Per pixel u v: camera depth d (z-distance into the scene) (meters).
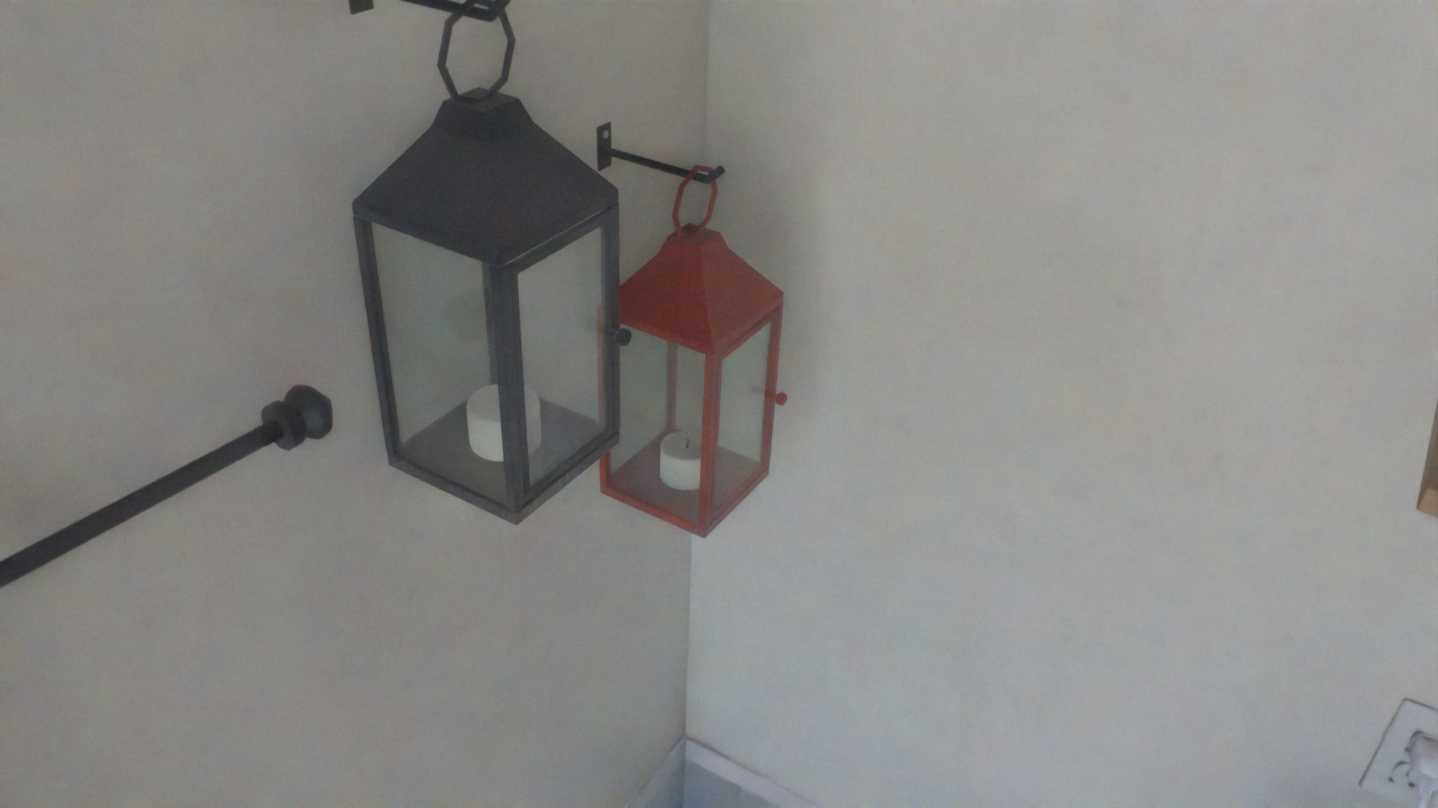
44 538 0.602
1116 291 0.964
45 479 0.630
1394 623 0.970
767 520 1.305
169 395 0.682
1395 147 0.809
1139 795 1.203
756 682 1.447
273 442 0.764
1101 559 1.094
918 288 1.063
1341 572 0.974
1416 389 0.875
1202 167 0.883
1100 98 0.899
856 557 1.259
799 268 1.123
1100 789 1.228
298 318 0.747
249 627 0.800
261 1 0.649
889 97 0.992
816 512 1.260
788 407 1.212
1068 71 0.903
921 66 0.964
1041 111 0.928
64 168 0.583
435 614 0.985
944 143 0.985
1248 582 1.024
